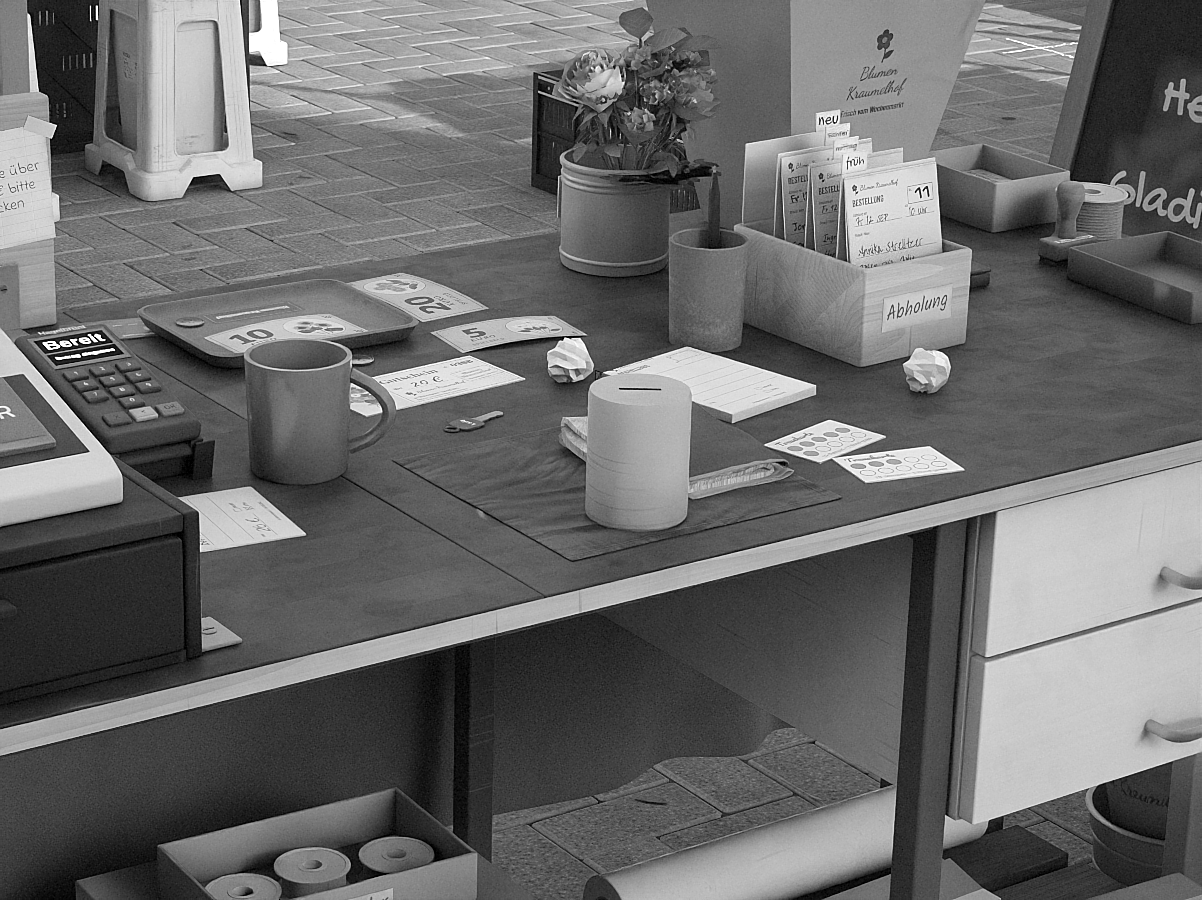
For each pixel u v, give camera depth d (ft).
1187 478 7.854
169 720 9.177
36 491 6.065
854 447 7.623
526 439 7.615
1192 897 9.587
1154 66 13.504
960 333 8.458
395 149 22.190
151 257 19.369
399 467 7.404
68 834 9.111
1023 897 9.972
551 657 10.000
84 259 19.256
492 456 7.489
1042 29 26.954
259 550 6.861
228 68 20.726
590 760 10.227
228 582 6.676
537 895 11.390
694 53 9.029
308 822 8.922
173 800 9.274
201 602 6.565
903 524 7.237
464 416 7.777
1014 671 7.685
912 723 7.704
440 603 6.596
